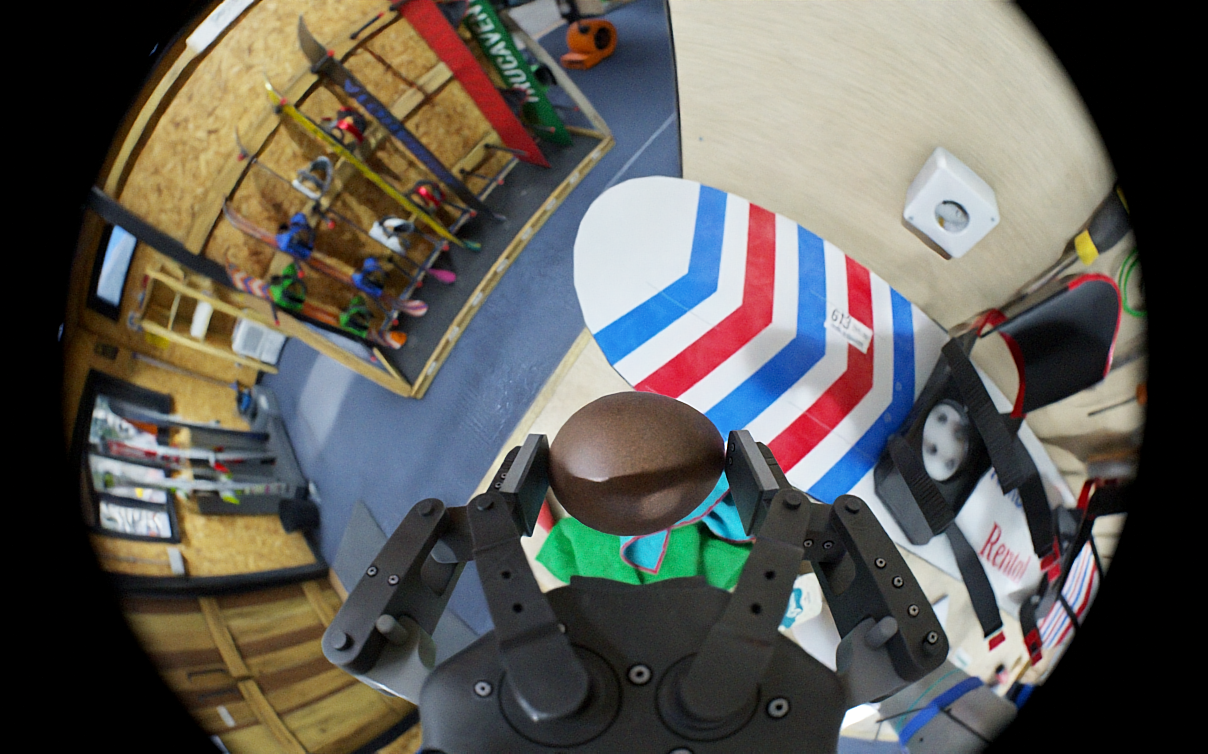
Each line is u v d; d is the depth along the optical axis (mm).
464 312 1505
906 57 94
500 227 1649
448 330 1545
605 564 312
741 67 216
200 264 531
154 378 781
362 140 770
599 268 333
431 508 79
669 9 203
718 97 270
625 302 338
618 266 337
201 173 377
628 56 2033
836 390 280
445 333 1547
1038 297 117
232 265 675
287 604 935
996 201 109
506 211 1673
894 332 275
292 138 676
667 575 291
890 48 98
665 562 297
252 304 824
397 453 1483
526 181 1711
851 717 175
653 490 96
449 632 1160
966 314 239
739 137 307
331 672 770
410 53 840
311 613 1035
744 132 296
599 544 325
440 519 77
